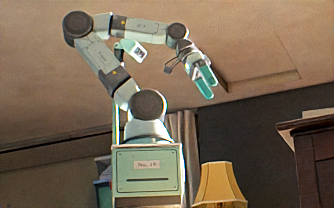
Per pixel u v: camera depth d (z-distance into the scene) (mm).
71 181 5971
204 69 2151
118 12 3772
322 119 1537
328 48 4443
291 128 1555
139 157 1949
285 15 3985
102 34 2187
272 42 4464
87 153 5925
